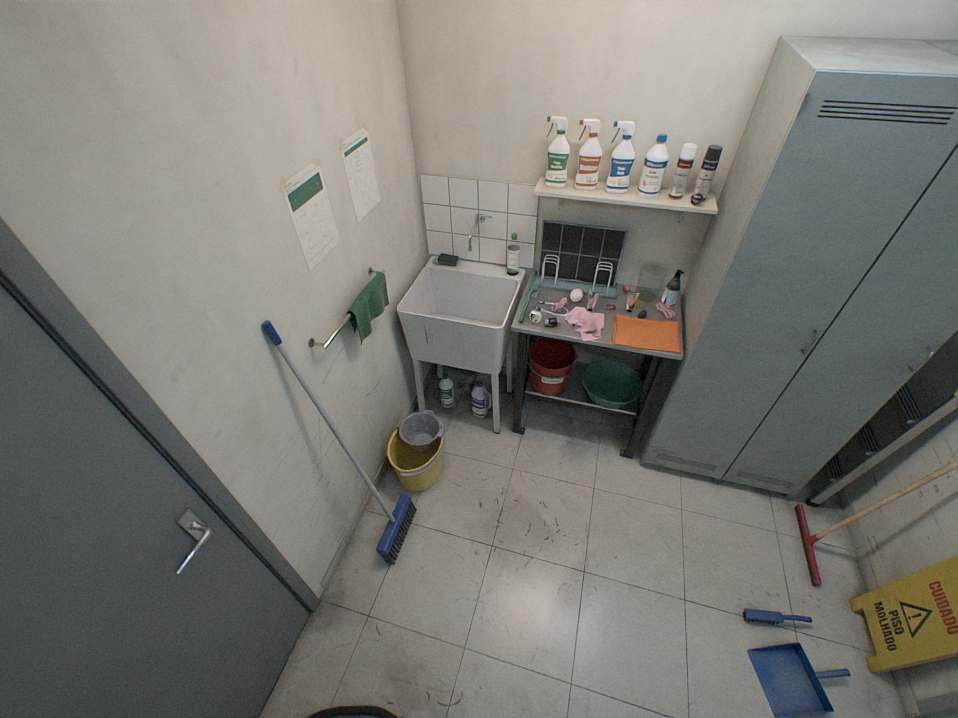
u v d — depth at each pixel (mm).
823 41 1391
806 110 1195
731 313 1668
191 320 1087
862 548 2080
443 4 1677
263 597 1599
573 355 2420
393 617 1959
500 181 2084
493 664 1828
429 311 2548
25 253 735
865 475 2165
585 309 2059
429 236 2400
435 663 1834
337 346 1767
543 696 1750
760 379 1837
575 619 1941
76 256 821
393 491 2395
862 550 2078
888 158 1216
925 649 1599
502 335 2082
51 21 723
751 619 1906
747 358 1785
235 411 1289
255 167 1192
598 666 1817
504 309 2442
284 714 1723
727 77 1590
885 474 2036
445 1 1669
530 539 2196
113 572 1012
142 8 851
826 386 1771
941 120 1133
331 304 1670
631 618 1940
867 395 1747
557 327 2039
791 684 1762
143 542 1074
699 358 1850
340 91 1485
